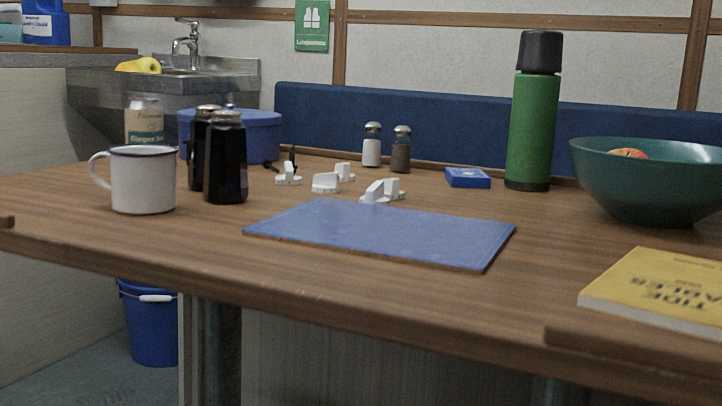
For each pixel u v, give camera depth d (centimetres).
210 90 178.3
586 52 161.5
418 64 179.3
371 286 63.4
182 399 174.7
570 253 77.4
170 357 199.1
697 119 149.9
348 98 184.0
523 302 61.2
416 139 178.0
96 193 95.5
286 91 191.6
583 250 78.9
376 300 59.9
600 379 51.1
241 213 88.2
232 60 200.8
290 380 163.4
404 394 150.9
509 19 167.2
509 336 53.8
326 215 86.9
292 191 103.2
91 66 196.9
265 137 124.9
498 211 96.7
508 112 166.8
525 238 82.9
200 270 65.7
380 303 59.2
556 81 108.4
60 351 200.4
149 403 179.7
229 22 201.0
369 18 182.3
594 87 162.2
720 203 85.9
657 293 61.7
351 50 186.5
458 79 175.5
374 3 181.2
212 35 204.3
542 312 59.0
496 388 141.5
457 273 68.4
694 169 82.4
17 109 176.0
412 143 178.7
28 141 180.4
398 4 178.5
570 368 51.9
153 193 84.6
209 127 91.4
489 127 169.4
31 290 187.8
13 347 184.8
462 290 63.5
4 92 171.8
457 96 171.9
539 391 90.4
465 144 172.8
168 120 174.1
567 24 161.8
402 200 100.7
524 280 67.2
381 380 152.8
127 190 83.9
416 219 87.1
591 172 90.6
